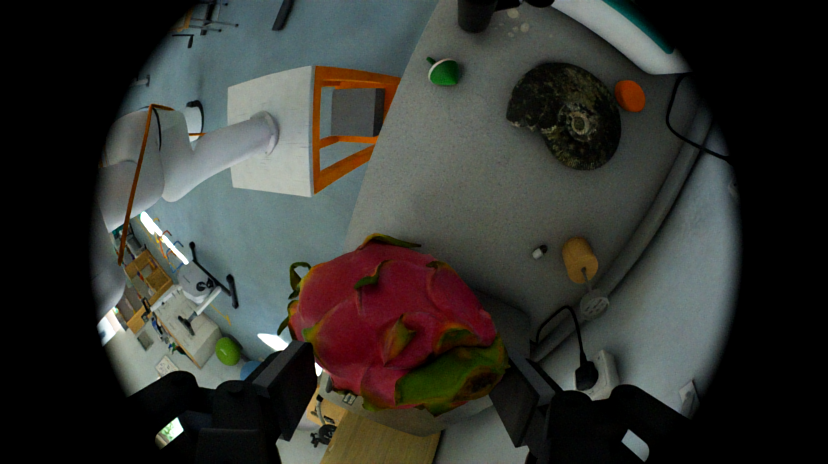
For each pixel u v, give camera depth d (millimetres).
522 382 64
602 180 354
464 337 69
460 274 522
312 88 454
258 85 457
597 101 259
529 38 272
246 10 918
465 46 309
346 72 553
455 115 376
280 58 1131
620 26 154
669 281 262
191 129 1385
